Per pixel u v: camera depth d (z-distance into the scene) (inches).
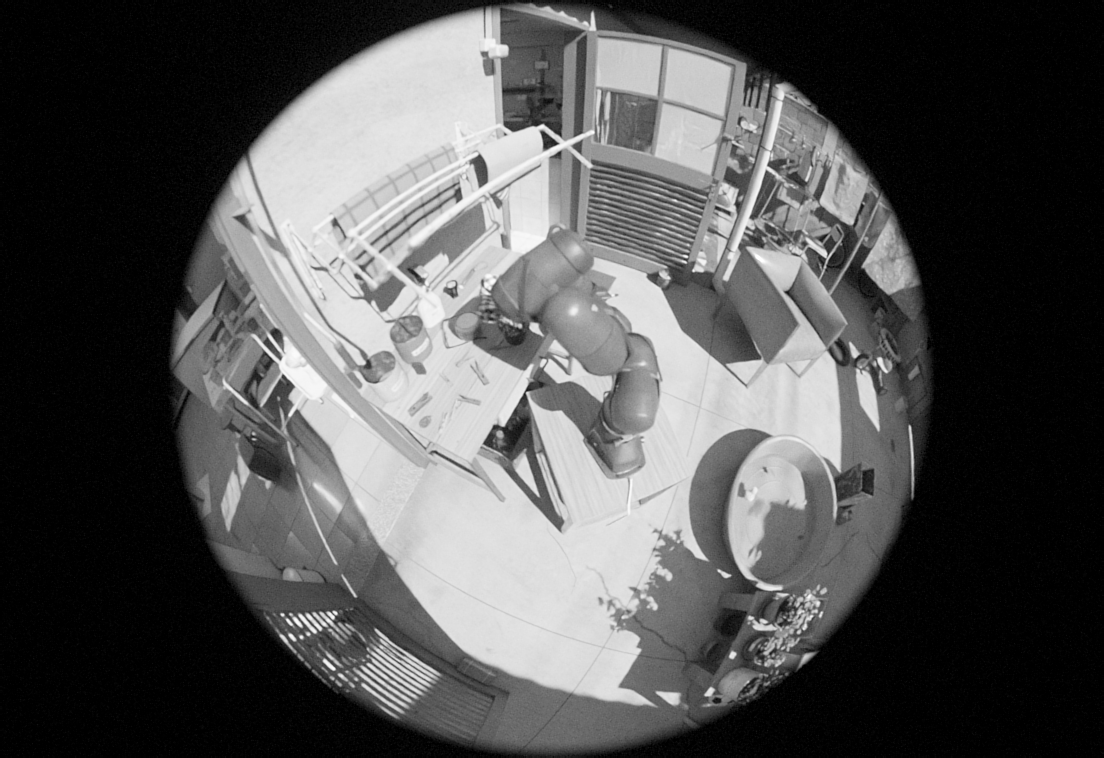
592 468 37.98
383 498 60.12
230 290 64.68
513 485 63.42
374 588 48.36
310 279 23.31
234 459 58.84
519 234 109.19
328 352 30.68
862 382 77.16
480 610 48.61
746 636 30.45
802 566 43.96
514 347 42.37
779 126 79.32
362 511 57.92
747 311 69.98
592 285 29.51
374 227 19.83
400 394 37.77
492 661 41.78
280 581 28.29
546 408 42.21
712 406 72.99
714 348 82.55
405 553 54.01
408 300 41.72
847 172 43.95
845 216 58.60
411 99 21.50
